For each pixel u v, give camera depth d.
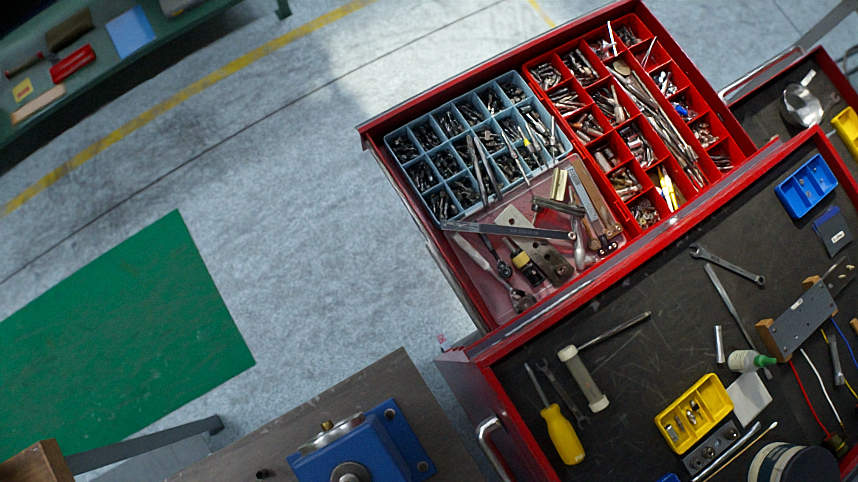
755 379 0.610
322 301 1.647
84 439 1.526
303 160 1.751
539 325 0.608
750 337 0.618
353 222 1.704
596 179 0.801
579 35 0.857
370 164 1.749
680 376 0.614
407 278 1.665
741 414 0.600
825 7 1.969
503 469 0.683
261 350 1.610
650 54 0.836
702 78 0.804
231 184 1.731
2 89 1.583
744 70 1.865
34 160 1.753
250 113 1.791
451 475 0.741
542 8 1.904
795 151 0.687
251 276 1.662
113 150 1.760
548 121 0.810
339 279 1.663
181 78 1.825
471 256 0.749
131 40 1.614
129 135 1.773
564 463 0.591
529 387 0.612
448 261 0.726
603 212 0.780
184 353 1.598
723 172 0.818
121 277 1.650
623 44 0.830
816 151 0.688
